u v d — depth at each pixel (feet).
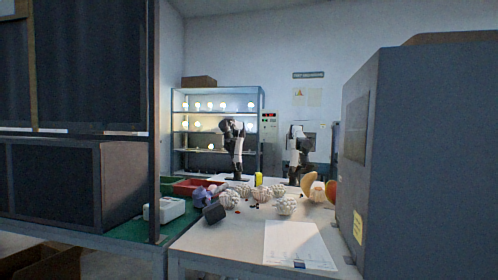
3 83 2.596
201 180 4.371
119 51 2.126
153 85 2.036
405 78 1.546
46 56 2.388
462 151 1.490
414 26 9.247
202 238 2.301
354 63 9.913
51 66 2.393
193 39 11.807
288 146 9.044
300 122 8.860
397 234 1.623
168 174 11.087
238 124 4.868
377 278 1.678
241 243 2.221
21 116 2.540
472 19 8.741
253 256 1.994
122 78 2.141
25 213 2.596
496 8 8.532
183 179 4.369
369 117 1.725
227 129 4.160
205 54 11.690
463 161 1.492
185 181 4.250
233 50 11.289
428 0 9.065
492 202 1.466
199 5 10.583
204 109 11.815
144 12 2.036
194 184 4.430
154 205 2.120
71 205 2.402
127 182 2.633
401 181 1.594
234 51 11.279
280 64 10.739
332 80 10.191
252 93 11.095
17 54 2.504
